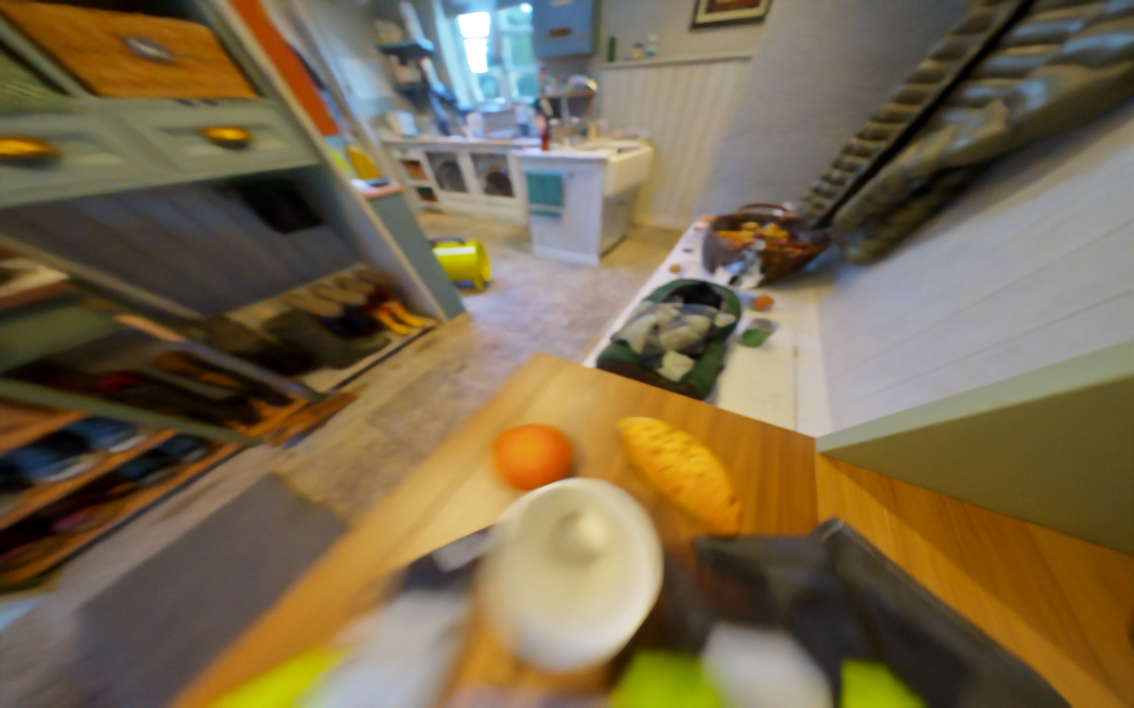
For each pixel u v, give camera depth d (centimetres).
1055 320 35.6
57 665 66.6
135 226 84.5
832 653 13.3
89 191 60.6
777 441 24.0
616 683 14.1
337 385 129.7
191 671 64.9
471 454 23.7
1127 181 35.6
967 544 18.2
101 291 84.4
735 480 21.6
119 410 76.0
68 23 51.9
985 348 41.7
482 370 138.5
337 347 123.3
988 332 42.4
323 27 220.7
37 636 70.5
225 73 67.9
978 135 47.5
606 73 210.1
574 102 237.7
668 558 11.5
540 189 182.2
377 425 115.6
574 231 205.5
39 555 77.6
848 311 81.1
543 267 226.0
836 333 81.4
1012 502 18.0
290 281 122.5
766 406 69.0
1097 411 11.3
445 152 278.1
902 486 21.0
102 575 79.6
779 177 143.3
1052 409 12.0
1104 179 38.1
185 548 83.3
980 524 19.0
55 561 78.5
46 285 58.8
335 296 120.4
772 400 70.3
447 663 7.7
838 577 15.5
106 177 61.5
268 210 98.1
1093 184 39.0
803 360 80.8
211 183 92.9
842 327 80.0
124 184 63.7
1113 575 16.8
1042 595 16.2
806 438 24.1
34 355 62.3
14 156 52.2
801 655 13.8
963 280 50.7
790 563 16.3
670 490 18.7
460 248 174.8
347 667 6.4
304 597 16.9
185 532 87.4
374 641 7.0
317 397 121.3
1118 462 12.8
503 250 255.0
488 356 146.3
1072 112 39.8
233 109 71.6
